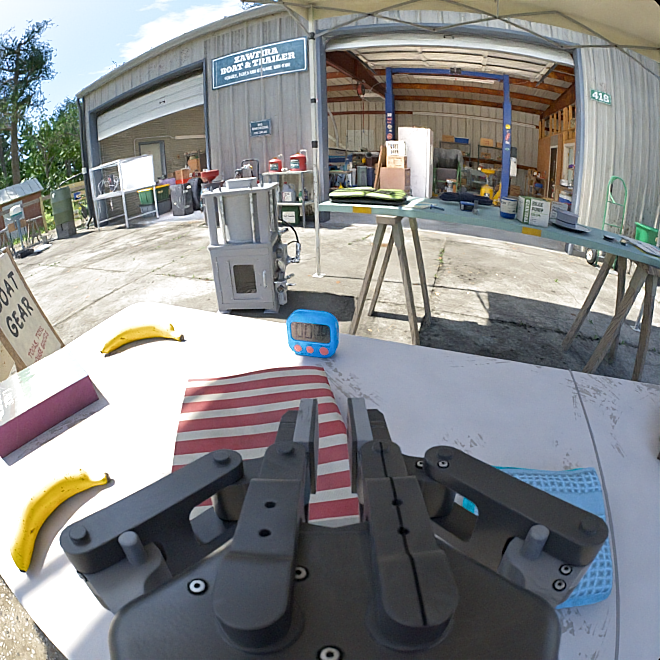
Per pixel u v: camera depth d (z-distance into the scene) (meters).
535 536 0.055
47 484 0.249
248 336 0.584
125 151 7.369
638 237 3.068
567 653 0.125
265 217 2.072
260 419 0.333
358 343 0.555
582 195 3.446
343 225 4.910
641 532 0.196
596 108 2.751
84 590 0.187
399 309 2.376
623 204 3.190
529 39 2.743
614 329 1.267
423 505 0.065
